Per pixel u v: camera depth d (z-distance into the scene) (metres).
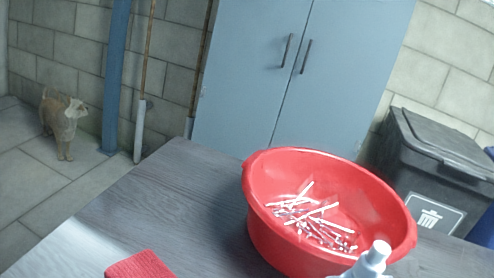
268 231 0.564
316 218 0.754
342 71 1.107
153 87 1.920
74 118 1.725
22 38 2.156
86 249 0.525
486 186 0.911
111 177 1.880
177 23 1.710
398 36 0.994
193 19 1.672
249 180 0.611
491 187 0.905
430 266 0.697
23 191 1.536
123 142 2.172
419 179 1.008
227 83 1.270
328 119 1.192
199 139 1.413
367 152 1.644
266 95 1.237
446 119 1.435
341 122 1.180
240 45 1.192
